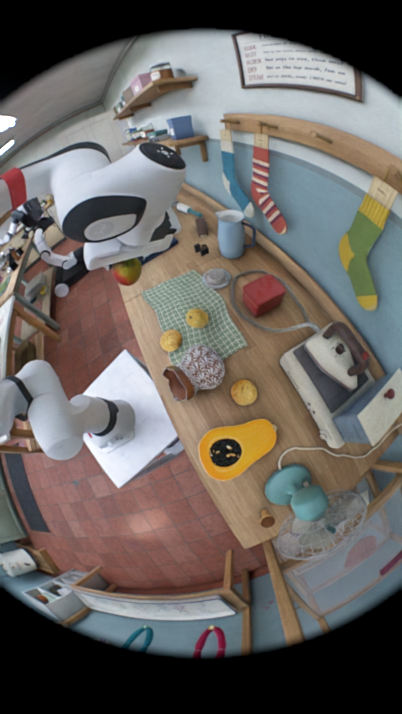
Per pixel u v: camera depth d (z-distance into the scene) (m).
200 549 0.926
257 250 0.772
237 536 0.372
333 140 0.192
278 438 0.484
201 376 0.475
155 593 0.613
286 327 0.613
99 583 0.610
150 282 0.775
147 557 0.899
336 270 0.492
